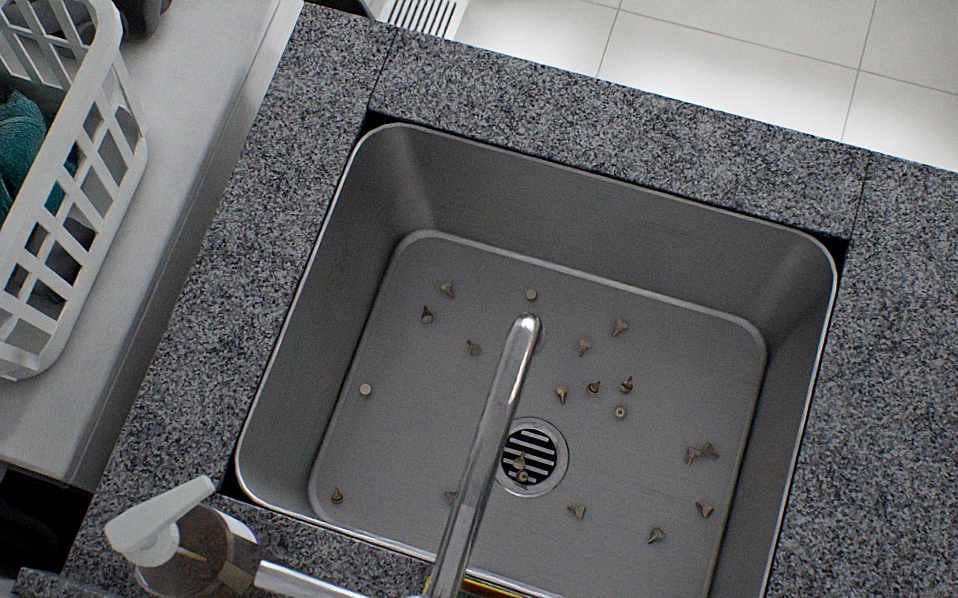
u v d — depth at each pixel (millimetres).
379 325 1174
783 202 963
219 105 1050
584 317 1168
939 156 1926
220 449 914
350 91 1015
